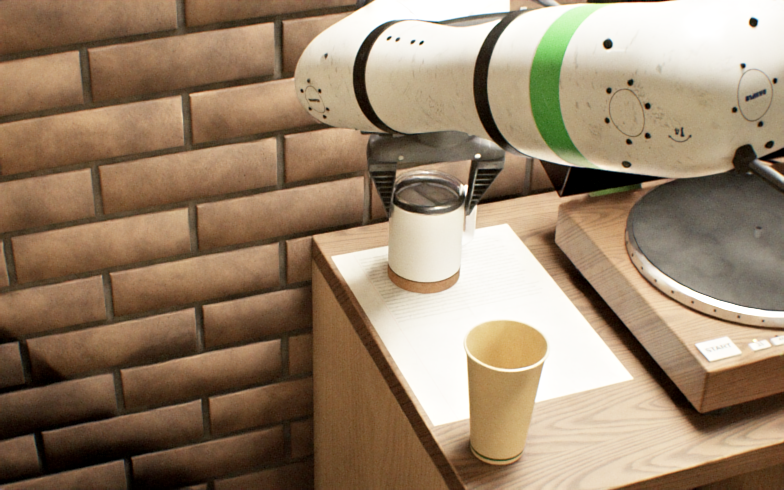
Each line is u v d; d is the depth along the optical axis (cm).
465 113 111.3
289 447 195.6
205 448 189.6
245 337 181.7
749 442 144.6
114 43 153.5
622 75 93.7
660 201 164.6
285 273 179.0
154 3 152.1
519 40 103.9
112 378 177.7
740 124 91.7
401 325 160.8
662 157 93.8
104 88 155.5
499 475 140.1
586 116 97.4
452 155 152.6
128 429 183.1
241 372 184.6
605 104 95.3
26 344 170.9
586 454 142.9
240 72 160.5
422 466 150.4
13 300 166.2
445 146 150.1
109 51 153.3
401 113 120.4
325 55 127.2
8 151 155.5
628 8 97.9
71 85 153.9
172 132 161.6
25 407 175.4
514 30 105.5
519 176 183.1
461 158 153.1
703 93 90.3
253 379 185.9
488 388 135.2
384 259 172.0
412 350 157.0
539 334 138.1
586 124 97.8
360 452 173.3
